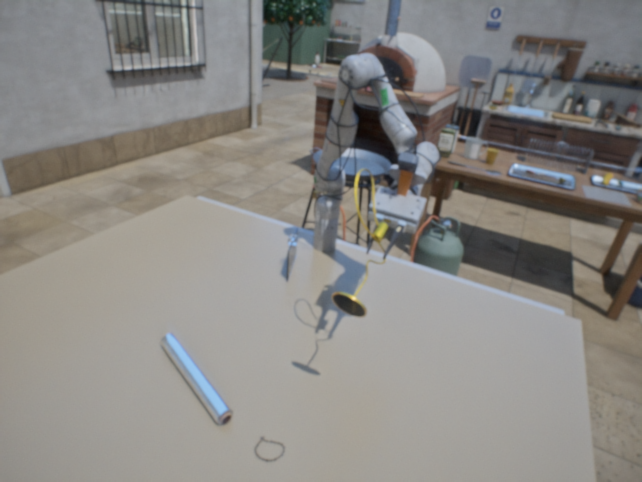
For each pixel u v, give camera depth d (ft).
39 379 3.149
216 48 16.882
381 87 3.818
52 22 11.237
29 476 2.514
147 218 5.622
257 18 18.568
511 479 2.753
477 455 2.889
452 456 2.867
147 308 3.980
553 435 3.086
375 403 3.212
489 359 3.748
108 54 12.901
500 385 3.482
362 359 3.618
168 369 3.340
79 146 12.901
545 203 13.713
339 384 3.350
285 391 3.243
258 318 3.986
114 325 3.736
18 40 10.654
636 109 12.944
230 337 3.724
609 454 5.836
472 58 14.151
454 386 3.431
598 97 13.408
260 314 4.040
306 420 3.026
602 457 5.785
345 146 4.344
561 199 8.325
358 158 9.136
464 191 14.834
